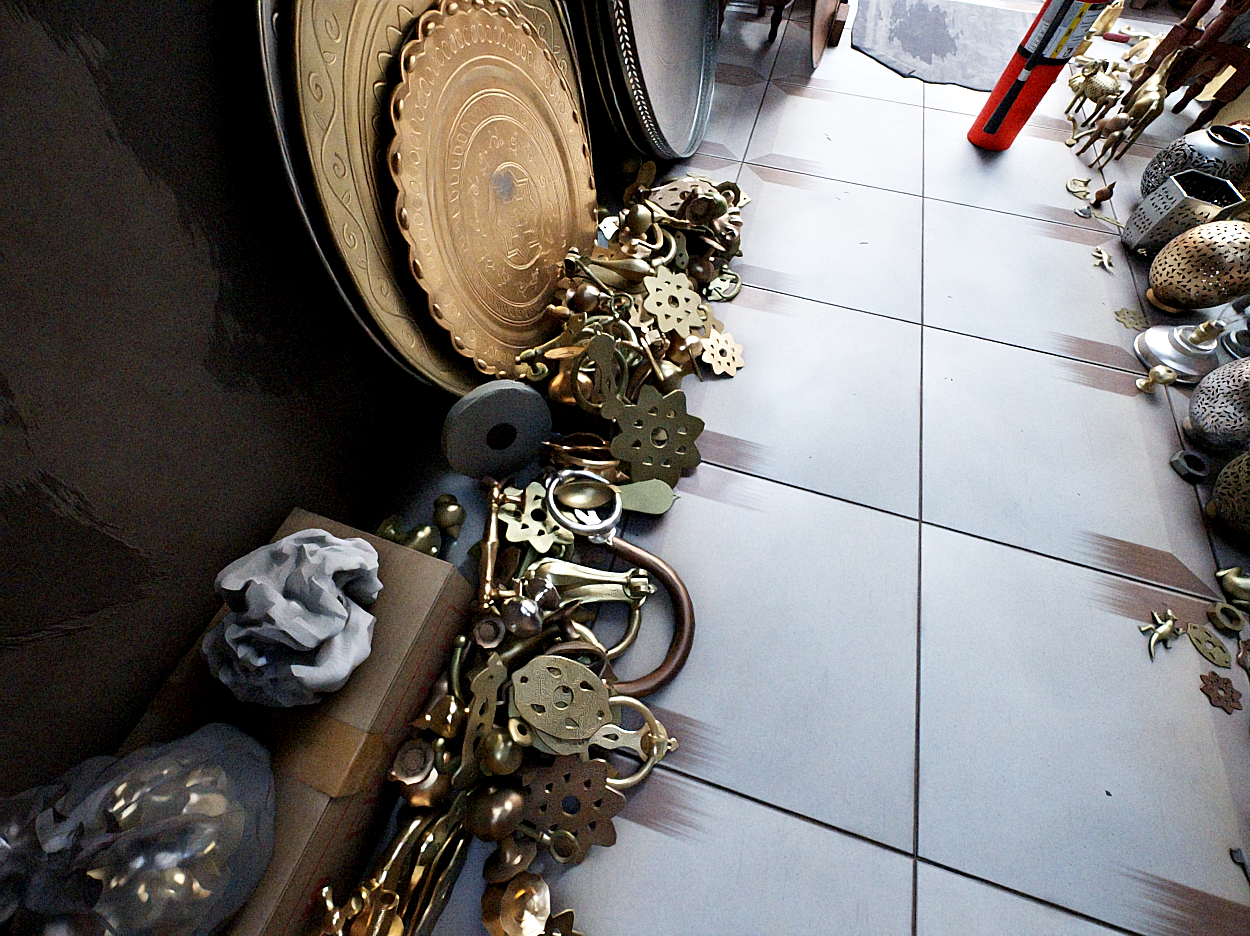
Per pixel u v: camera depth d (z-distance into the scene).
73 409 0.328
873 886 0.510
